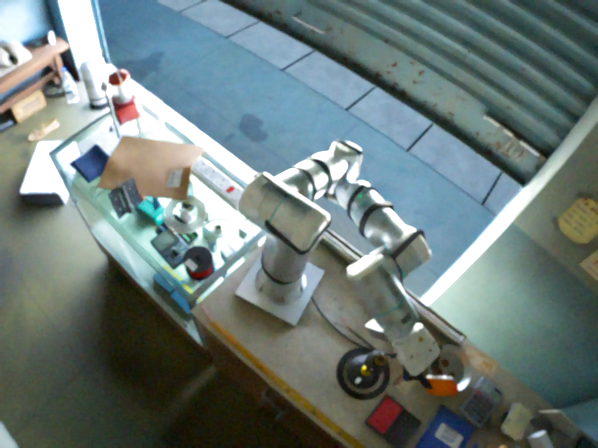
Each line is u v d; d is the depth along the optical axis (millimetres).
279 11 1574
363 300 955
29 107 2665
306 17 1509
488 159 1356
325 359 1193
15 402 1711
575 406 1434
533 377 1547
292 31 1607
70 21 2501
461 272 1483
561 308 1217
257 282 1267
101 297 2097
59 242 2227
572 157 894
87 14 2582
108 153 1480
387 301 926
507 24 1020
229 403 1906
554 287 1191
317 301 1288
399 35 1309
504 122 1243
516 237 1191
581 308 1150
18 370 1802
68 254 2197
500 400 1168
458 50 1202
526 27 990
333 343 1222
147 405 1841
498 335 1548
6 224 2232
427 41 1254
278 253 1016
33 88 2666
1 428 1593
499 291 1392
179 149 1537
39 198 2285
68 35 2568
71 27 2543
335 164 1190
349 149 1250
